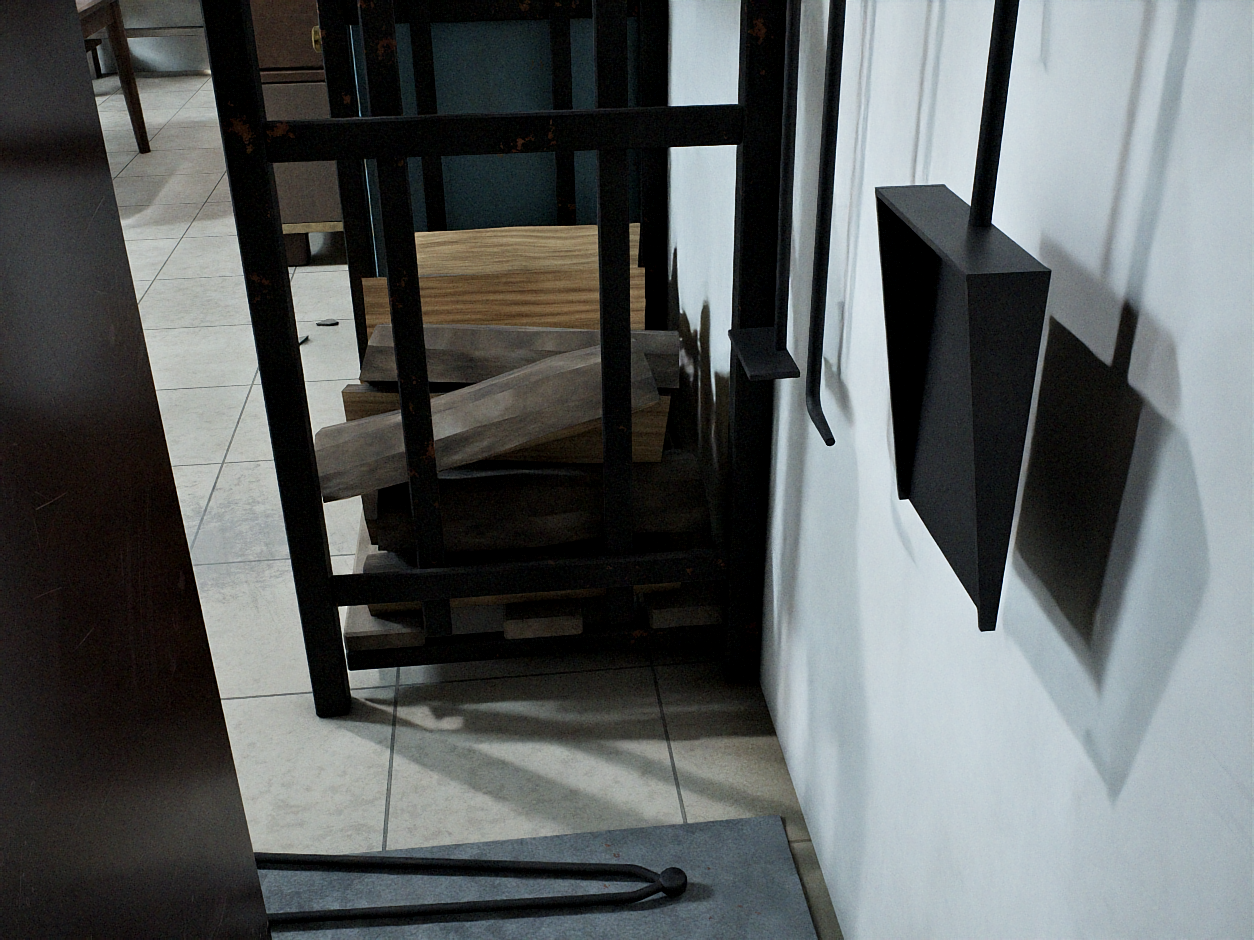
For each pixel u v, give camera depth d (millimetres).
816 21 849
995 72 442
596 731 1148
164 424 1726
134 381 366
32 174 294
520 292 1343
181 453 1648
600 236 993
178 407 1774
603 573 1132
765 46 925
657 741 1135
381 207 961
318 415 1746
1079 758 515
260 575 1385
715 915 953
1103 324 471
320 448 1112
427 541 1106
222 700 1192
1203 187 398
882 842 815
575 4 1526
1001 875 609
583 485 1173
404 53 1556
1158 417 435
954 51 603
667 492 1175
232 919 440
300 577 1094
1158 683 446
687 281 1509
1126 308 453
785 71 761
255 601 1340
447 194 1646
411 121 924
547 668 1232
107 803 319
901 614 745
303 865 1001
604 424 1073
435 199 1610
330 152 927
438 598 1124
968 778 647
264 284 966
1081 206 482
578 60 1585
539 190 1658
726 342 1271
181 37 4007
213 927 414
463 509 1150
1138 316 444
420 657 1185
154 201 2705
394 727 1155
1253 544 383
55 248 306
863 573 821
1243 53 372
